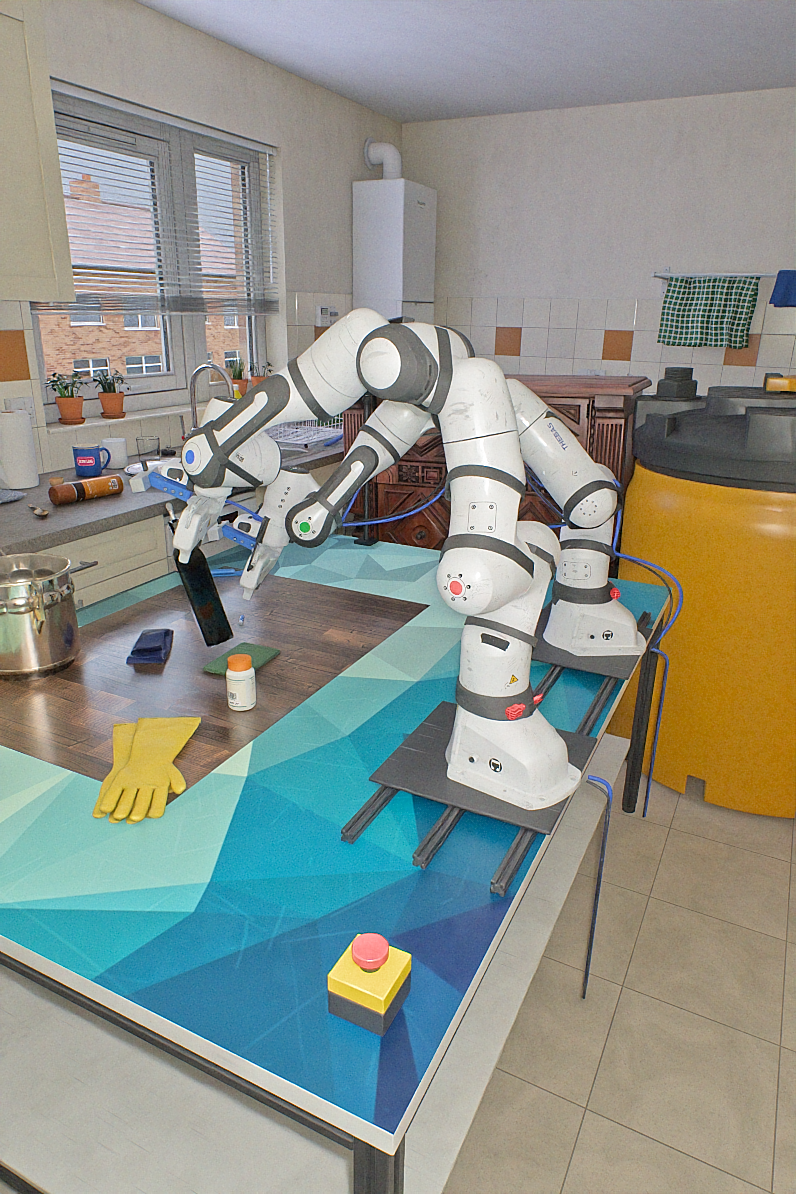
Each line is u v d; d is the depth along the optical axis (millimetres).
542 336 4259
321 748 1354
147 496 2324
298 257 3646
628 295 4000
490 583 1063
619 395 2496
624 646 1700
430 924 971
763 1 2511
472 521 1096
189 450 1297
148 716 1446
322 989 876
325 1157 1188
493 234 4215
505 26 2775
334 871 1059
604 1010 1723
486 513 1093
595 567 1648
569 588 1671
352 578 2208
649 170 3789
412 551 2465
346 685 1582
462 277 4362
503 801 1173
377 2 2579
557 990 1772
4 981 1485
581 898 2051
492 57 3117
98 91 2553
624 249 3944
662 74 3296
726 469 2144
